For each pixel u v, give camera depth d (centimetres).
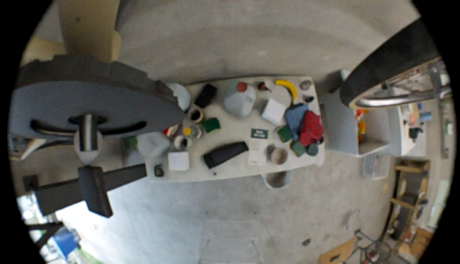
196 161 78.2
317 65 67.2
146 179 151.1
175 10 26.5
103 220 147.7
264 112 72.4
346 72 66.0
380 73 8.6
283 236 147.7
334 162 151.1
